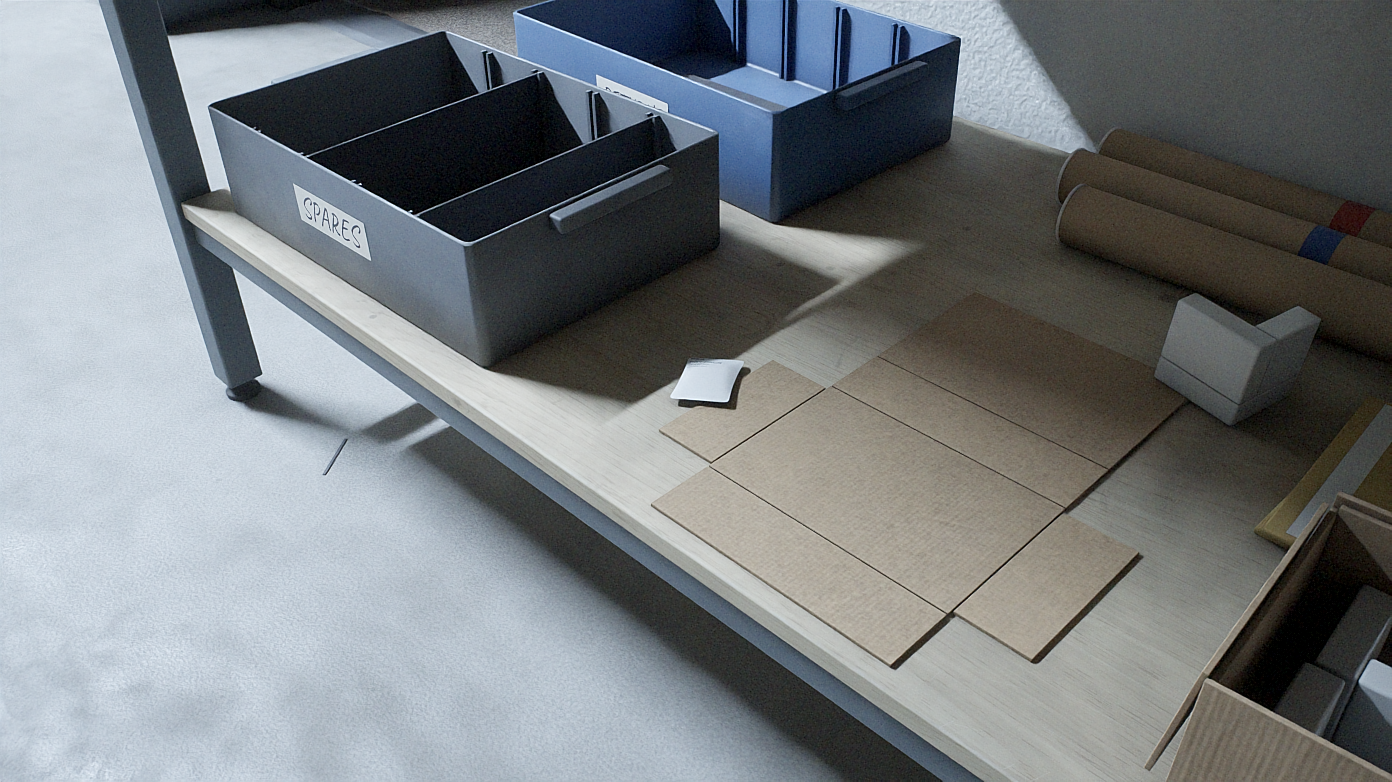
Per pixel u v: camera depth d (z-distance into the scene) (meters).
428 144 1.093
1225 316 0.834
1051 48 1.229
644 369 0.924
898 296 1.003
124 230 1.666
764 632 0.739
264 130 1.141
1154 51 1.151
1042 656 0.682
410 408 1.311
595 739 0.946
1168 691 0.659
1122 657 0.680
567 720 0.962
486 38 2.271
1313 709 0.551
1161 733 0.636
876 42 1.272
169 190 1.168
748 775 0.915
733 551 0.753
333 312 1.009
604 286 0.986
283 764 0.932
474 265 0.875
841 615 0.707
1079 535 0.758
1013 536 0.759
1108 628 0.698
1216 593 0.719
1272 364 0.829
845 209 1.133
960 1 1.283
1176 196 1.034
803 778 0.912
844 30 1.297
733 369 0.908
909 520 0.773
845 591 0.723
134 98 1.126
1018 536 0.759
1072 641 0.690
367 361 1.015
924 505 0.784
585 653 1.019
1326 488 0.771
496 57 1.195
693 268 1.048
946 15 1.303
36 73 2.176
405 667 1.010
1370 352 0.901
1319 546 0.610
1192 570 0.735
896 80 1.116
